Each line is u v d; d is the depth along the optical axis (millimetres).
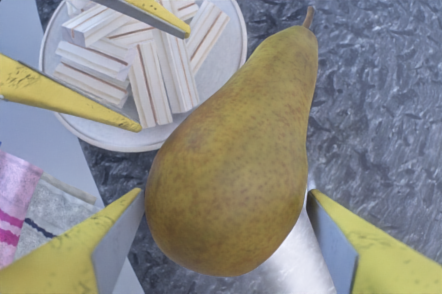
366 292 88
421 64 427
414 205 393
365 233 109
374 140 408
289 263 381
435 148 406
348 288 100
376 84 421
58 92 163
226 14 384
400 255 91
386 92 419
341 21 437
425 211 391
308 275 379
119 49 318
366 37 433
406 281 77
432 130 410
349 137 408
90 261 97
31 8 445
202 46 385
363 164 402
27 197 352
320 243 137
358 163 403
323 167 402
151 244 385
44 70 379
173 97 354
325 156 404
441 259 379
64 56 335
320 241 137
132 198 149
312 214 152
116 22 334
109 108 169
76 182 400
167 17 178
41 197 366
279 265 381
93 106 167
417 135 409
